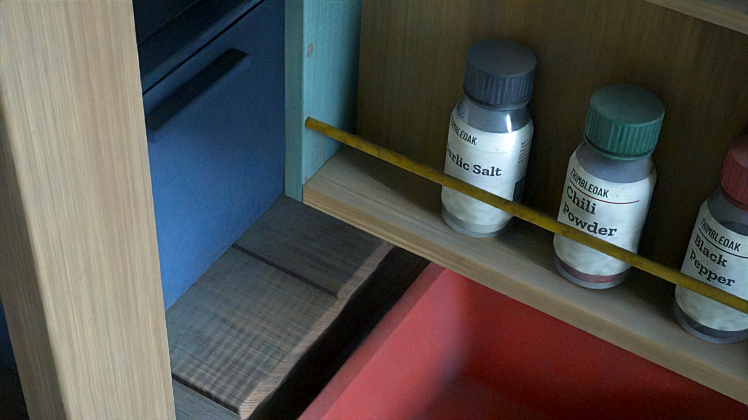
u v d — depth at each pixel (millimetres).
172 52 743
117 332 668
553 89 566
